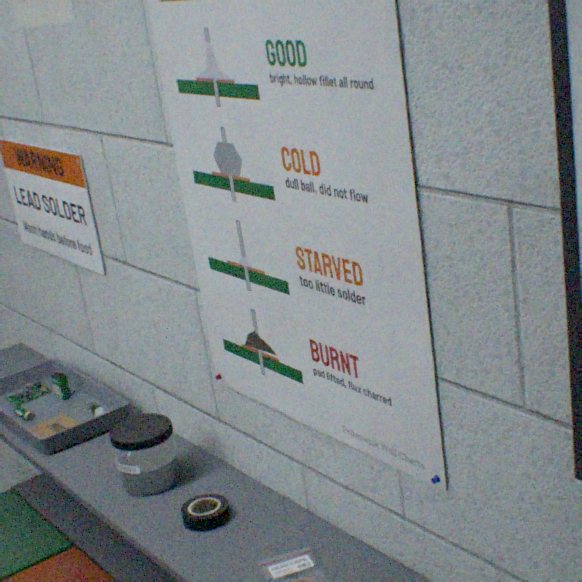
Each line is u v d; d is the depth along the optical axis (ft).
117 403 5.772
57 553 6.406
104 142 5.095
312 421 4.336
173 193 4.695
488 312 3.285
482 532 3.671
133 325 5.516
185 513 4.613
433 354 3.574
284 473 4.702
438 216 3.329
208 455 5.219
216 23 3.964
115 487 5.043
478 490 3.613
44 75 5.415
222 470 5.057
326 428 4.265
